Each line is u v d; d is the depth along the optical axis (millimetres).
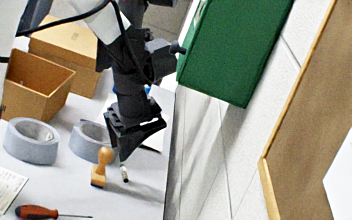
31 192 1093
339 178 439
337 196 430
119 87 1132
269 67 864
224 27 871
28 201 1062
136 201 1212
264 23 867
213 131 1133
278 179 590
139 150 1439
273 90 793
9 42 961
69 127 1408
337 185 438
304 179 517
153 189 1286
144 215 1174
